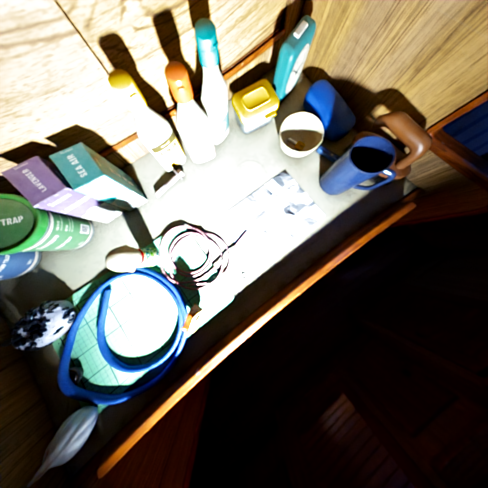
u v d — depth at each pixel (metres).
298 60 0.304
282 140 0.340
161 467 0.358
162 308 0.294
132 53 0.233
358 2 0.273
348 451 0.722
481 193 0.285
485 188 0.277
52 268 0.310
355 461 0.697
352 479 0.673
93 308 0.295
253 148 0.350
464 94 0.245
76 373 0.275
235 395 1.030
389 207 0.327
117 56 0.228
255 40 0.321
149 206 0.329
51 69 0.205
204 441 1.000
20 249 0.235
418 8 0.240
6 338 0.289
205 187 0.335
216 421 1.012
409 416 0.701
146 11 0.218
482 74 0.231
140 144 0.320
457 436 0.633
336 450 0.743
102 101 0.245
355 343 1.037
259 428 1.007
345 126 0.317
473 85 0.238
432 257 1.105
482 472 0.611
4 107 0.210
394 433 0.701
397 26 0.255
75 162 0.229
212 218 0.325
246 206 0.328
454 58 0.237
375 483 0.646
